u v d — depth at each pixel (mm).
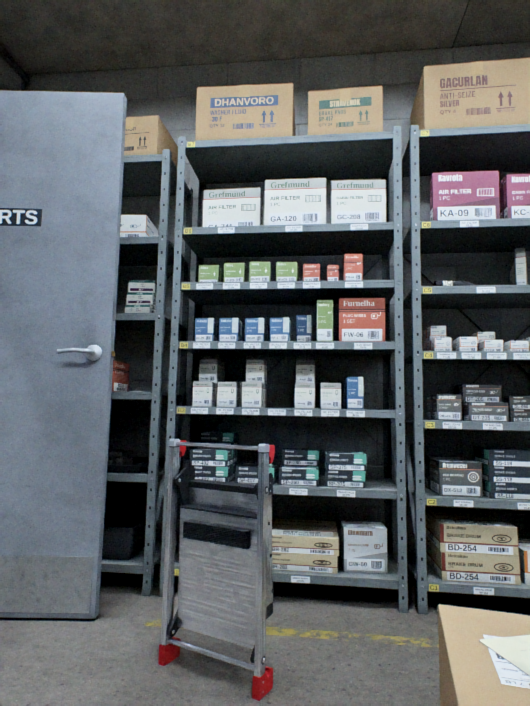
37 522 1839
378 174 2536
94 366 1904
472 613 646
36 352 1913
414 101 2451
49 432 1877
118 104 2029
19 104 2032
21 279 1947
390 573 2032
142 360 2615
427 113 2190
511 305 2353
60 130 2018
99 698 1328
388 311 2489
